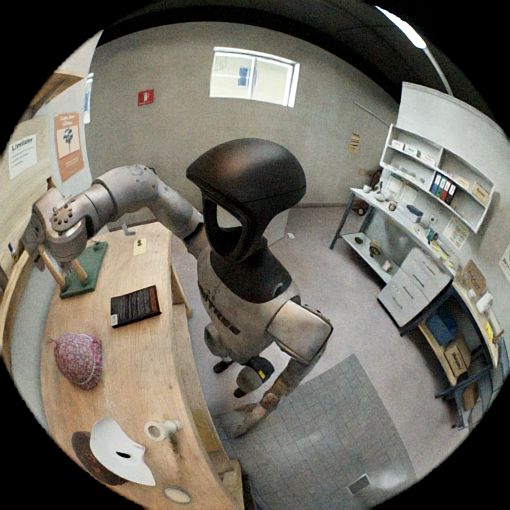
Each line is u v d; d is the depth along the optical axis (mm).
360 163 2867
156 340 378
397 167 1447
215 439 520
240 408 384
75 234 103
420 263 1064
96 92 620
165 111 1325
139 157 1572
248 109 1675
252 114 1741
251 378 481
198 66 1033
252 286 246
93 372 219
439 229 1150
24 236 64
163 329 406
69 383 167
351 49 975
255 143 138
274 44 974
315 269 1923
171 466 126
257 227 158
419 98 689
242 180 125
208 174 126
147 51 561
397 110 2014
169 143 1635
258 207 142
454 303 980
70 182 486
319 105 1836
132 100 1014
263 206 145
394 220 1244
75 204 103
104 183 138
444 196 895
